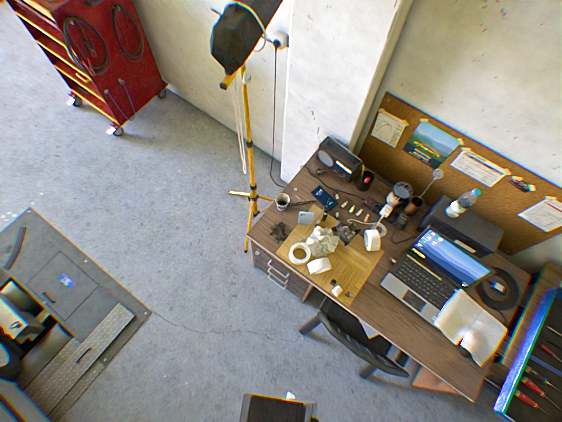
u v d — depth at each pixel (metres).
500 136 1.491
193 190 2.841
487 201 1.803
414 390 2.292
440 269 1.789
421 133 1.731
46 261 2.590
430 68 1.455
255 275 2.575
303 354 2.369
